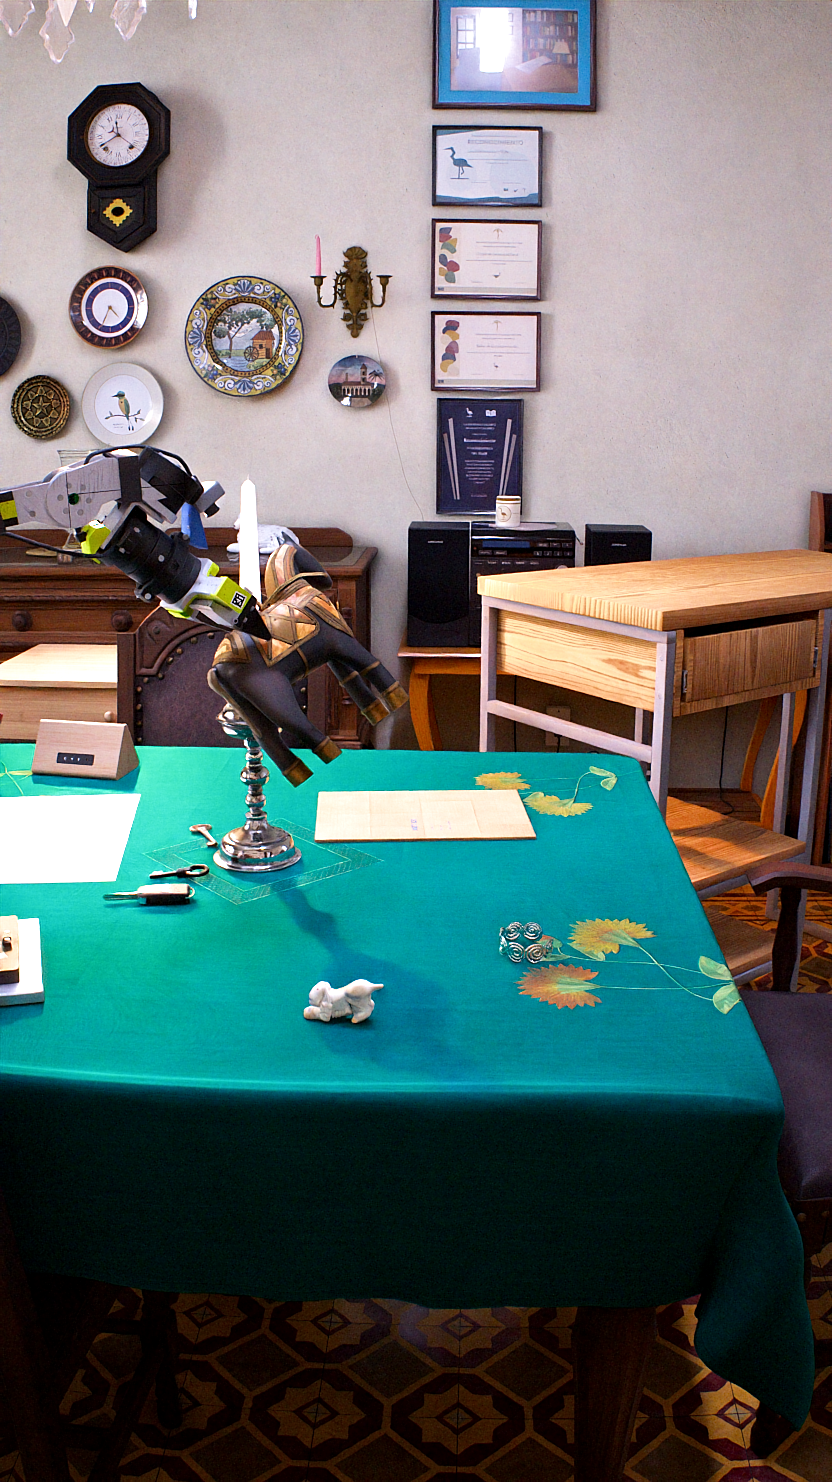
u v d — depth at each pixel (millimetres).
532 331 3473
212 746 2274
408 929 1381
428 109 3340
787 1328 1034
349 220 3424
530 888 1501
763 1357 1025
